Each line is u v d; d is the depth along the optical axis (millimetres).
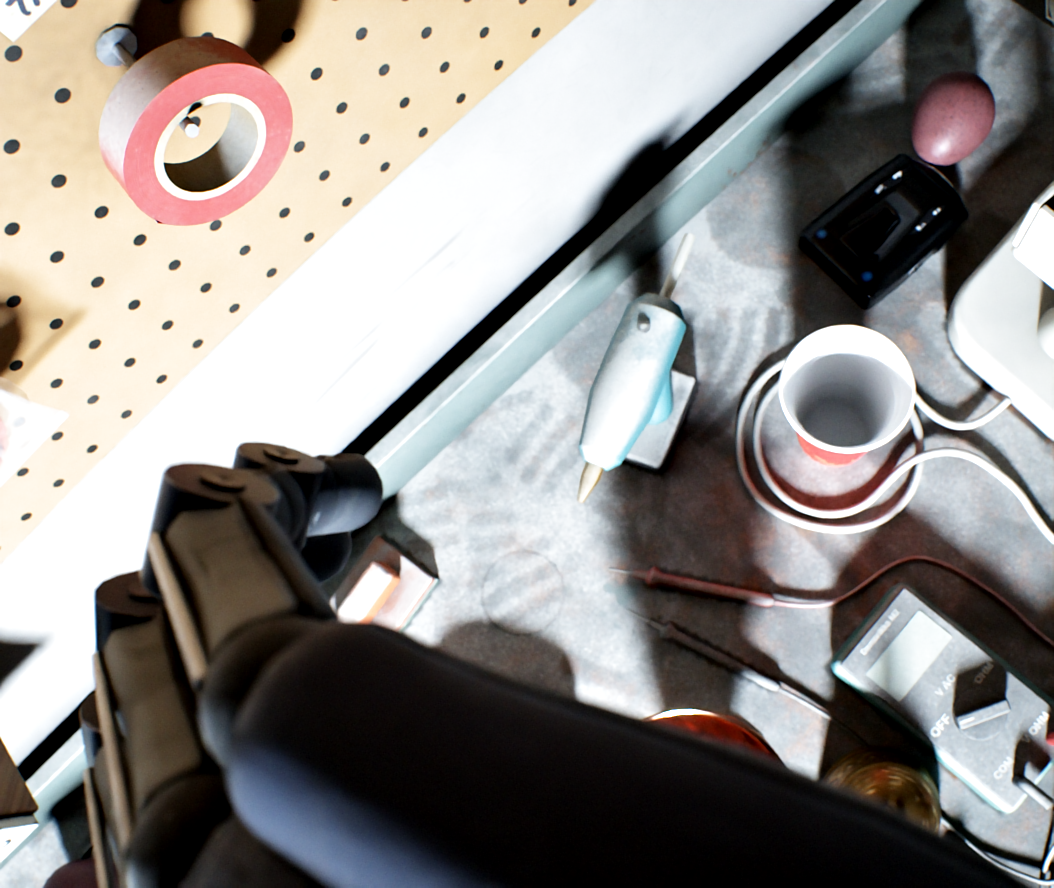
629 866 52
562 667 628
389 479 665
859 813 55
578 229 658
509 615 647
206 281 406
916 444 604
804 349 541
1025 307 577
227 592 81
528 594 648
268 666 68
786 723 582
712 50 597
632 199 679
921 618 549
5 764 505
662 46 555
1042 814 526
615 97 563
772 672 593
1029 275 581
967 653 537
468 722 61
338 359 571
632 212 640
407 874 56
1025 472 584
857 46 662
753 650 600
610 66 535
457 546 670
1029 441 588
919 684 540
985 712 514
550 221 623
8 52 264
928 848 52
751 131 648
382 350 598
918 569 586
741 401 646
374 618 658
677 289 680
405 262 544
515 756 58
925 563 586
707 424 648
